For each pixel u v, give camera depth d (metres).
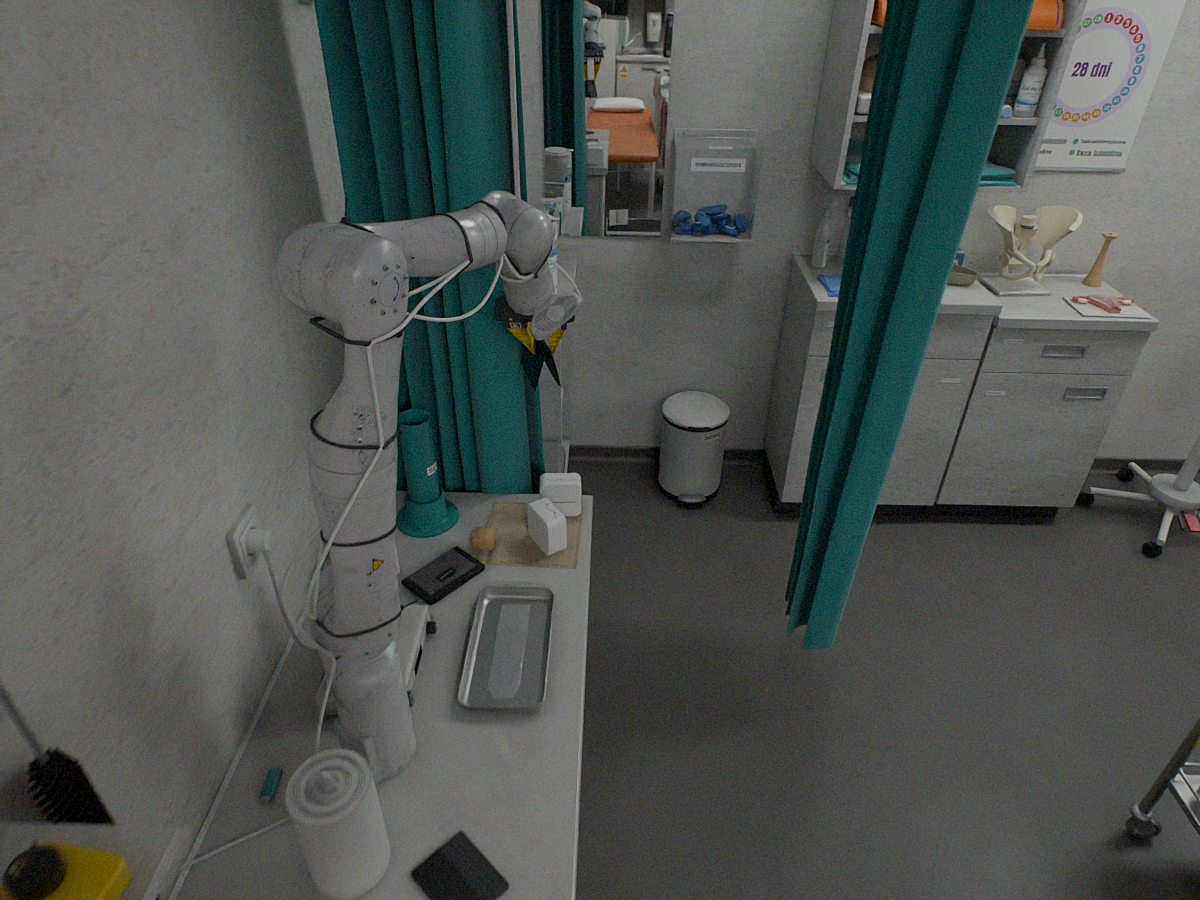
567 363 2.949
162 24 0.881
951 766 2.057
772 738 2.121
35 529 0.703
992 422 2.648
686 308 2.855
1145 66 2.380
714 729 2.142
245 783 1.065
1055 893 1.787
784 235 2.697
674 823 1.914
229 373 1.056
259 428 1.152
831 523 1.918
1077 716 2.196
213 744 1.036
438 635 1.294
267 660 1.198
